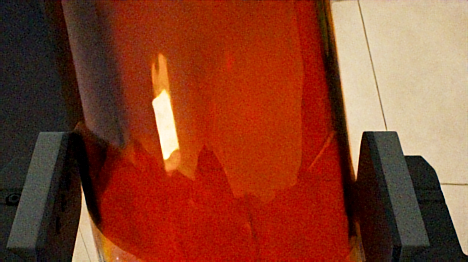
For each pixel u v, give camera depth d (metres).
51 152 0.169
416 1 1.493
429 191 0.167
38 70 2.138
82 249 2.517
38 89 2.138
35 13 2.132
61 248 0.164
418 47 1.526
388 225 0.153
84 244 2.500
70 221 0.174
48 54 2.161
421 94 1.560
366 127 1.670
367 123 1.665
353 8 1.583
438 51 1.503
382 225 0.158
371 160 0.169
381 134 0.175
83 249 2.514
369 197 0.172
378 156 0.169
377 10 1.551
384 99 1.617
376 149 0.171
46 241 0.150
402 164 0.167
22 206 0.156
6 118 2.069
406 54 1.548
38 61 2.138
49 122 2.163
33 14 2.128
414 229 0.152
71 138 0.176
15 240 0.149
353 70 1.637
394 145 0.172
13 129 2.084
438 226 0.158
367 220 0.174
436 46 1.502
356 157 1.715
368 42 1.591
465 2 1.435
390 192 0.160
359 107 1.662
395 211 0.156
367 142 0.174
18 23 2.095
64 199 0.165
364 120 1.667
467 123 1.522
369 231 0.172
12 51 2.082
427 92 1.550
